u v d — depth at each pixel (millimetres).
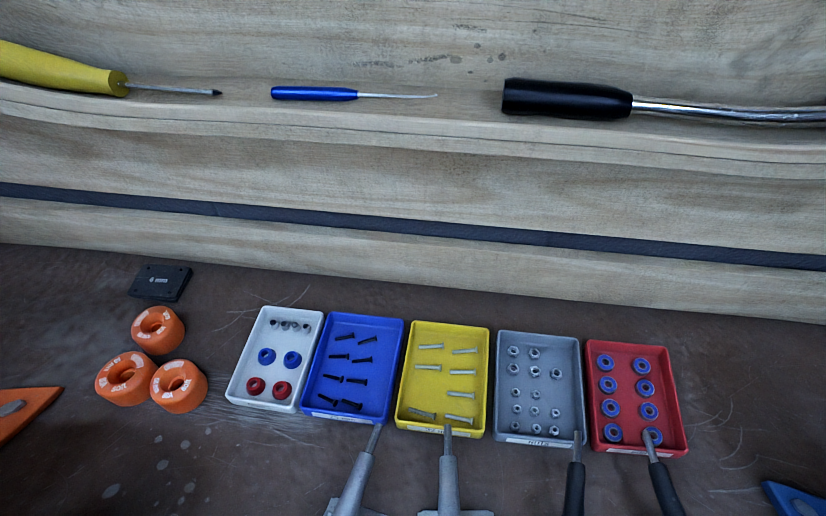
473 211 503
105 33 392
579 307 608
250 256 633
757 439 489
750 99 361
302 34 370
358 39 368
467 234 572
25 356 564
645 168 429
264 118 350
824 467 479
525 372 542
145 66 411
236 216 604
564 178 451
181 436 492
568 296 608
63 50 413
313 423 505
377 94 370
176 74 413
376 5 345
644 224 485
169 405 485
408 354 538
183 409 500
